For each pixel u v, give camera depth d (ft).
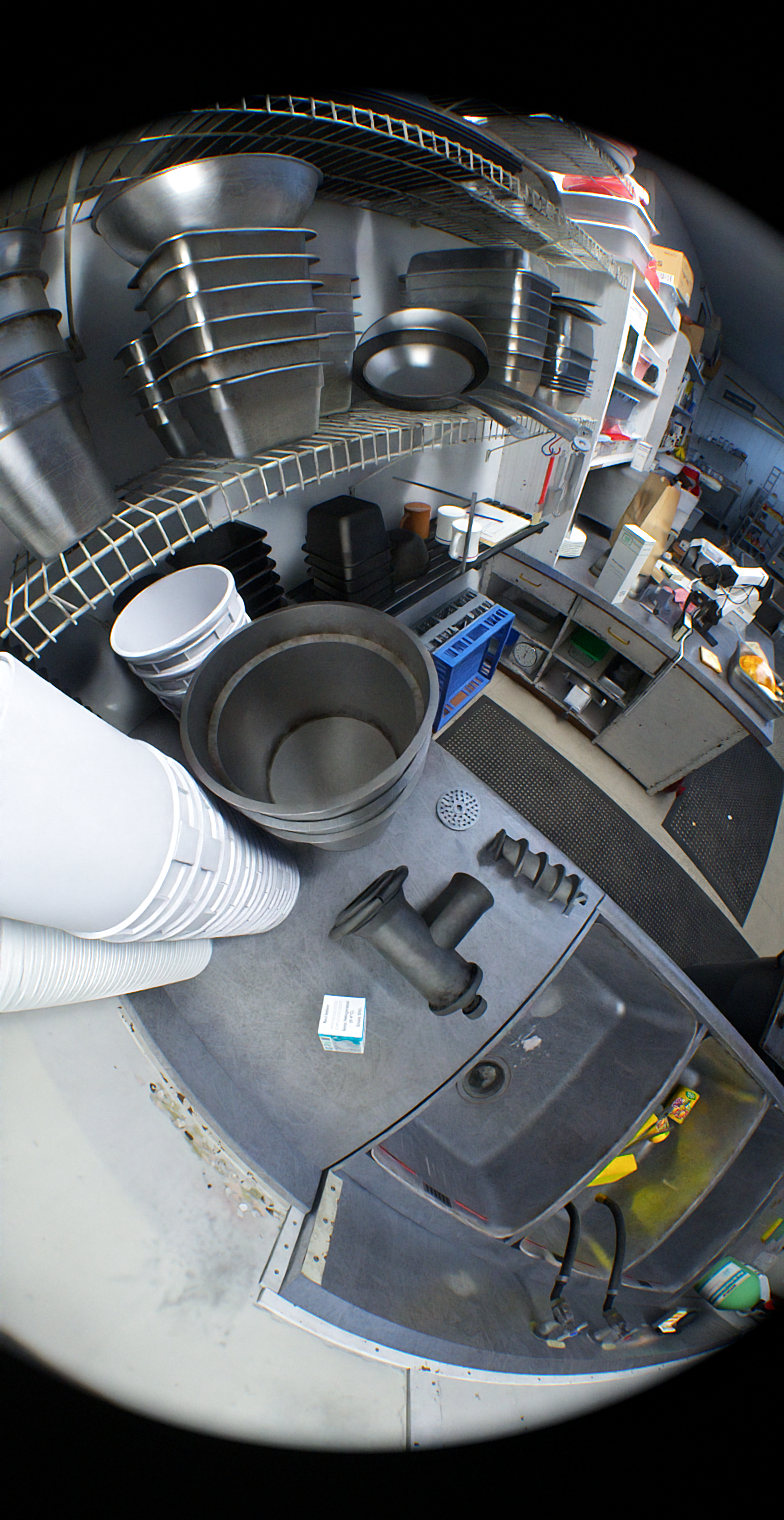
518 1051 2.044
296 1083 1.352
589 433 1.078
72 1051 0.797
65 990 0.722
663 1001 1.510
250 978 1.622
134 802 0.624
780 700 2.288
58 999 0.703
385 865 1.854
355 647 1.380
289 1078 1.366
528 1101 1.822
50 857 0.425
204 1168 0.749
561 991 2.215
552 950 1.560
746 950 3.355
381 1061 1.392
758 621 3.223
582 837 4.724
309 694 1.680
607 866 4.477
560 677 5.712
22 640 0.700
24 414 0.345
